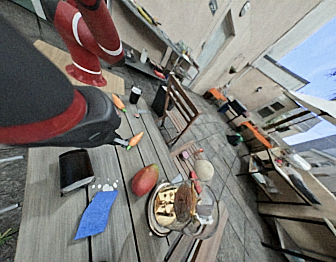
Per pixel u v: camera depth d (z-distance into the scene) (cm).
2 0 119.3
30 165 30.7
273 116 467.7
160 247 36.7
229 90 576.4
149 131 64.0
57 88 8.2
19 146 9.7
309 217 146.8
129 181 41.2
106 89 76.4
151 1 163.6
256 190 228.2
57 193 30.3
